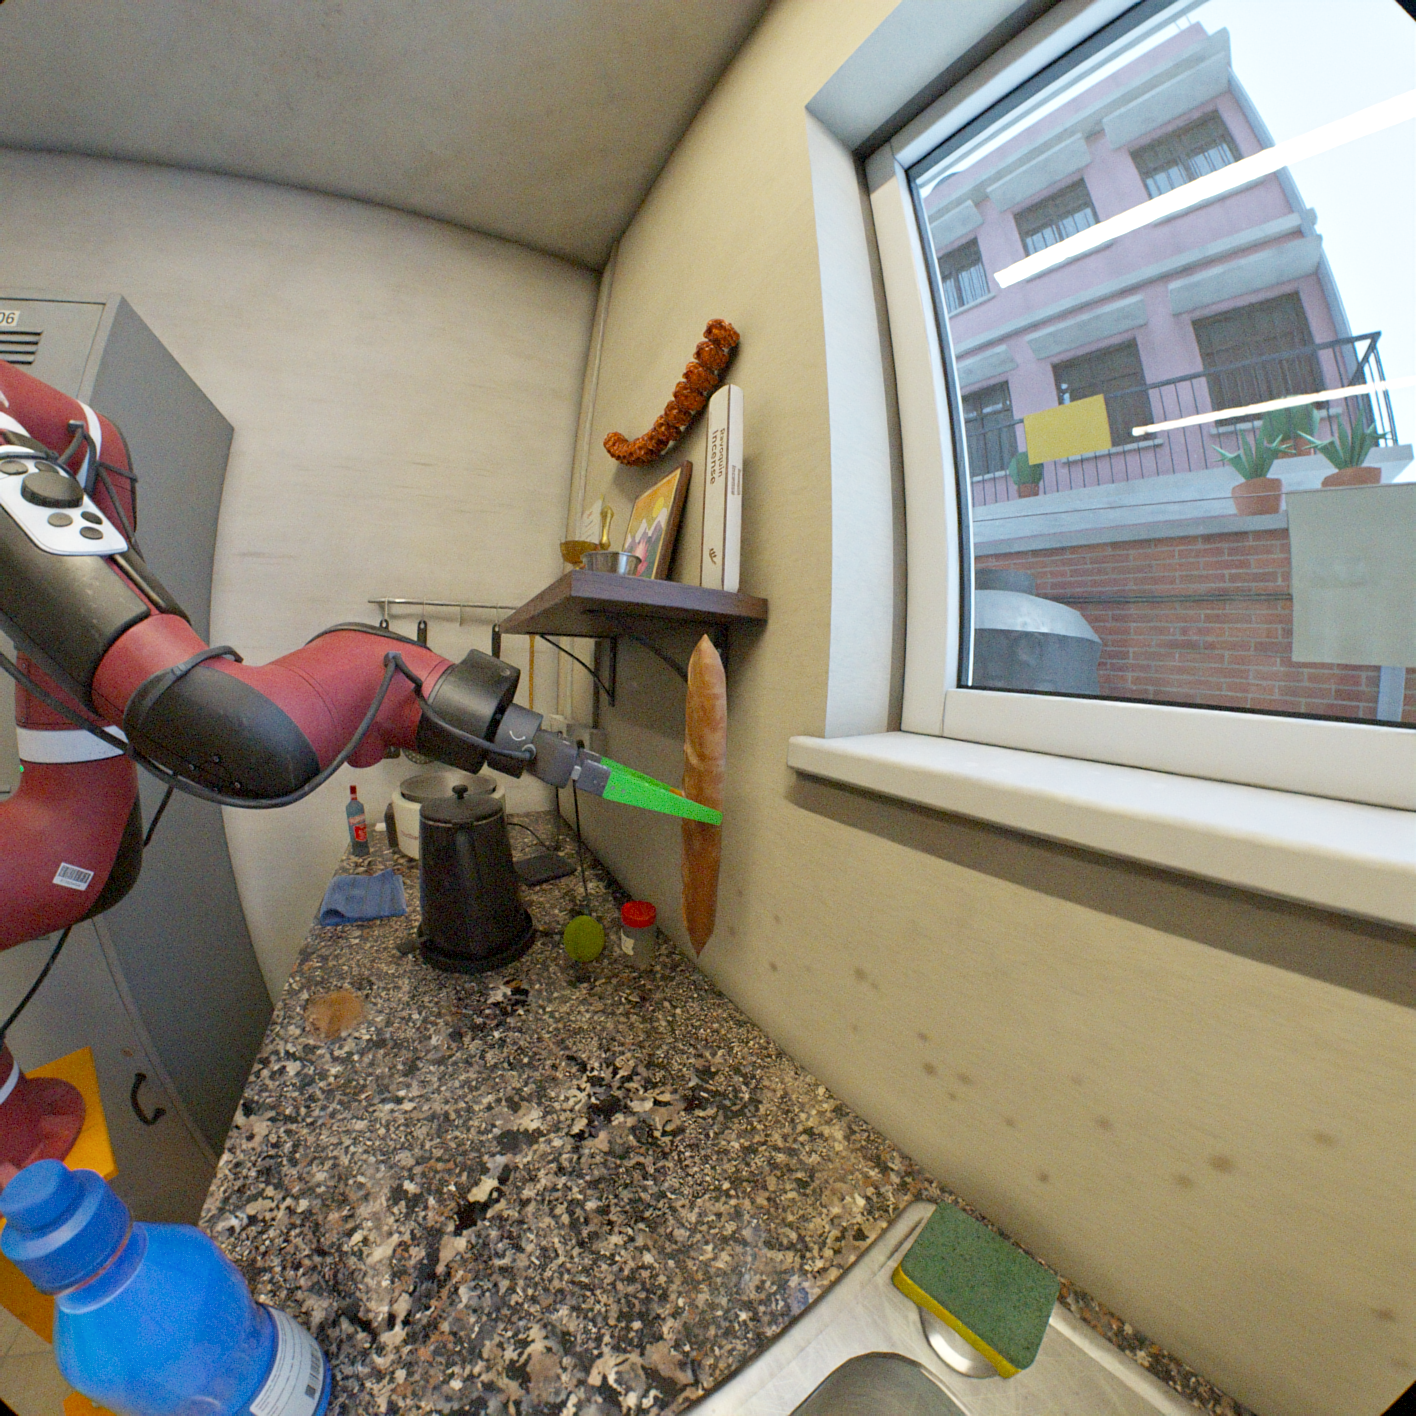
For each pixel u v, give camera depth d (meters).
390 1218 0.161
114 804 0.222
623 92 0.474
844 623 0.363
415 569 0.903
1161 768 0.218
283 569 0.724
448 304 0.816
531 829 0.995
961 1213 0.167
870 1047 0.295
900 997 0.278
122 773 0.233
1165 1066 0.123
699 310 0.523
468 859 0.425
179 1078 0.340
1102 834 0.164
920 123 0.278
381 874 0.642
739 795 0.462
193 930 0.494
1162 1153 0.109
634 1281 0.154
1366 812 0.098
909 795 0.269
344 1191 0.168
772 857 0.415
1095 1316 0.090
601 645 0.831
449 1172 0.209
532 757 0.298
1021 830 0.203
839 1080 0.318
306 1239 0.127
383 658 0.273
